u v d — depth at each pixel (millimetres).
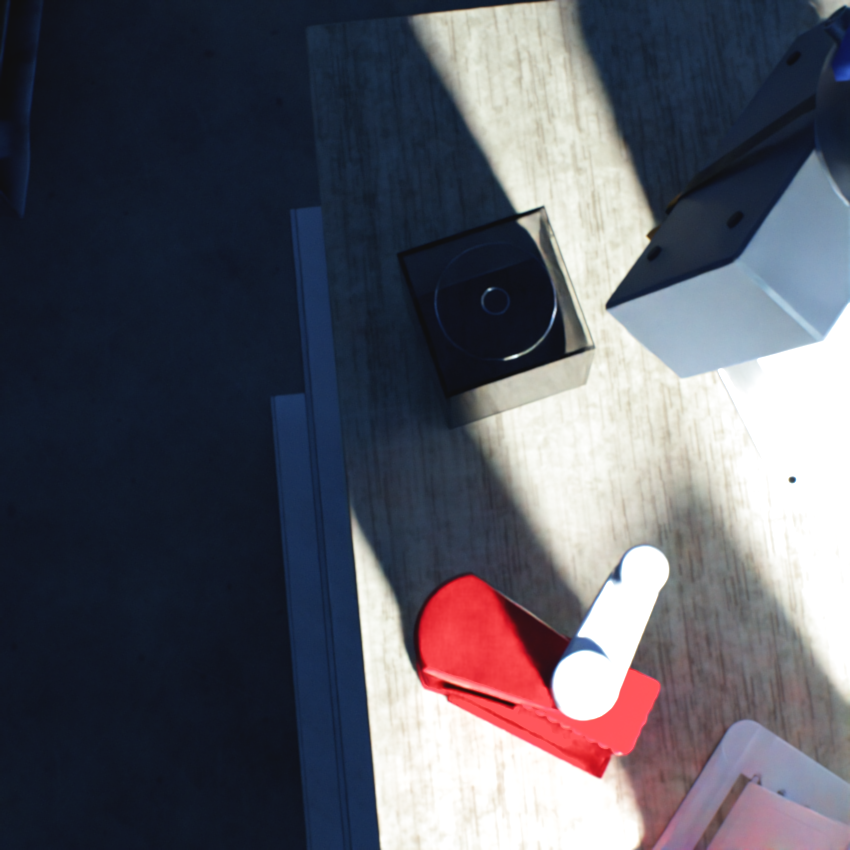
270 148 1944
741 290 541
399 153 933
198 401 1887
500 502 893
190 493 1866
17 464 1879
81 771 1809
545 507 891
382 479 897
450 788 864
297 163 1939
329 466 1118
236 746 1809
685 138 930
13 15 1956
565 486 893
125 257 1923
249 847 1787
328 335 1136
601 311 912
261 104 1955
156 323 1906
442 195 928
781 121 562
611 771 863
